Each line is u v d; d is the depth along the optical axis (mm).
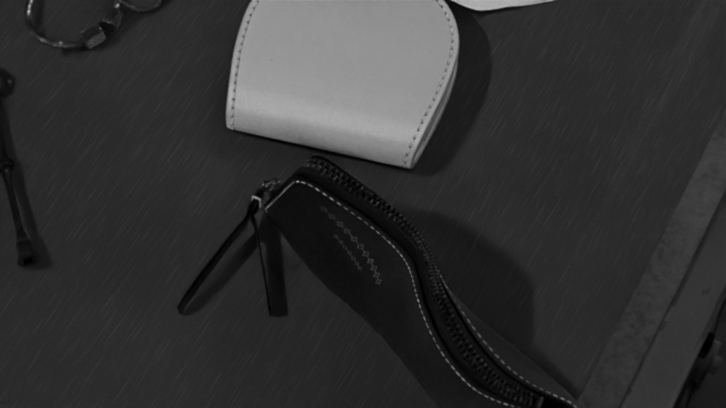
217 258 683
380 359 667
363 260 637
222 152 723
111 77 747
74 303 683
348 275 652
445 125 729
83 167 720
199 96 740
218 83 744
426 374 634
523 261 691
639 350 682
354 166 718
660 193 708
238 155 722
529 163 718
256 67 720
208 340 673
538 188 711
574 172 715
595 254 692
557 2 766
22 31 763
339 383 662
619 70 744
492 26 759
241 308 681
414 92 711
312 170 621
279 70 719
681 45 752
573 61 748
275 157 722
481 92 739
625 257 691
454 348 624
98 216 707
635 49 751
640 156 719
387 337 643
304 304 682
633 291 682
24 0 773
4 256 696
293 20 734
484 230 700
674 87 739
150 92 742
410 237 619
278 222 688
